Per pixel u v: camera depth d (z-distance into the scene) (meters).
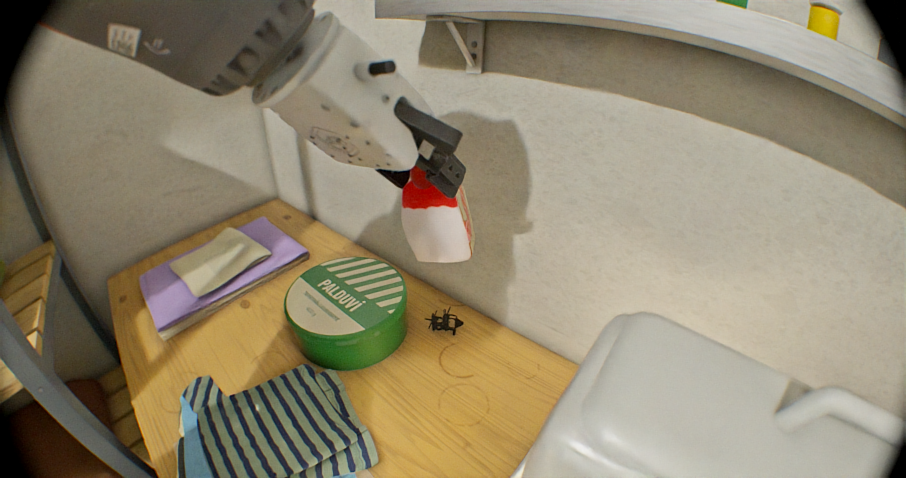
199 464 0.302
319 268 0.552
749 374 0.148
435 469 0.364
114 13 0.078
